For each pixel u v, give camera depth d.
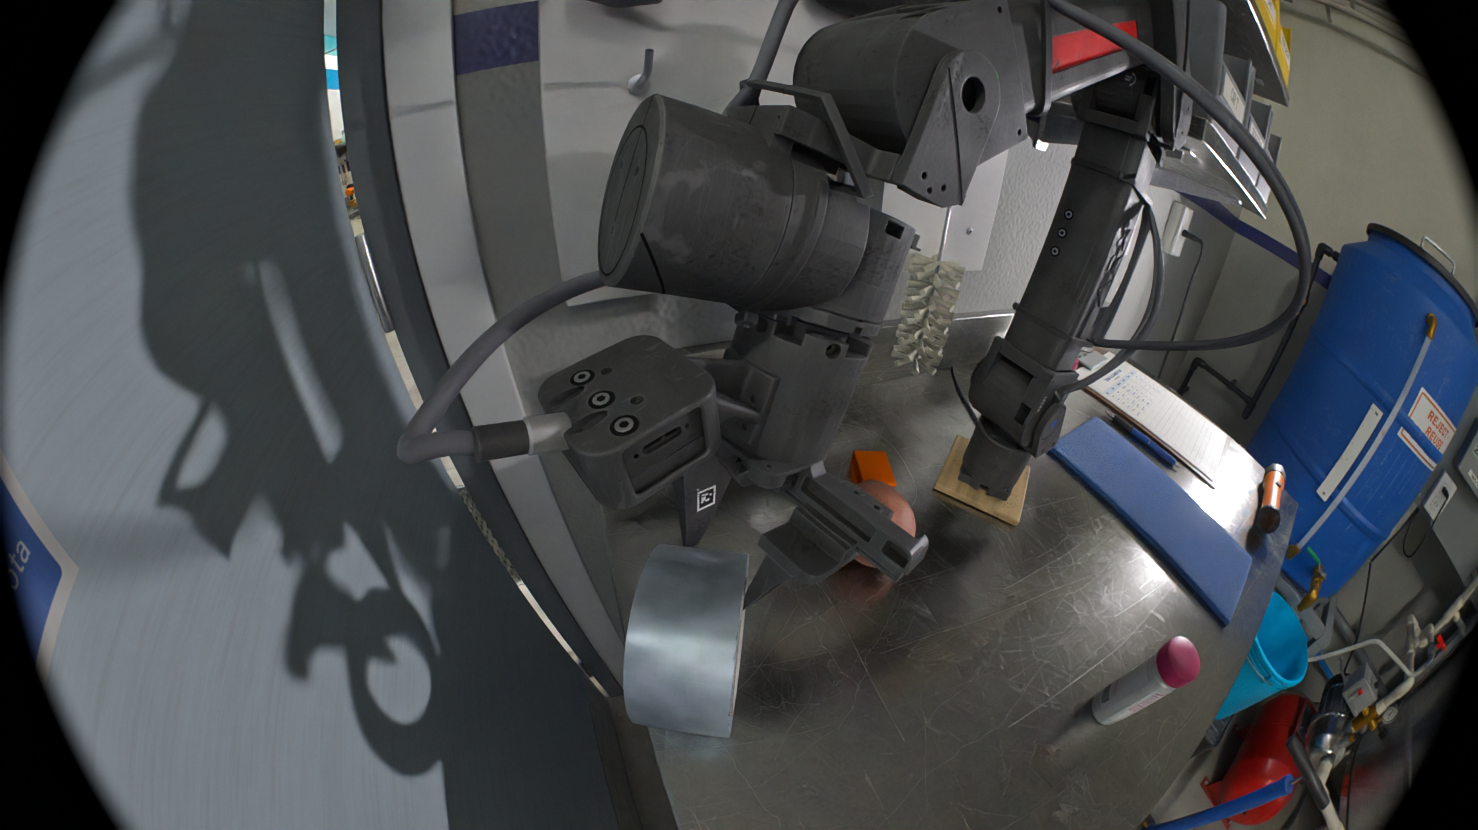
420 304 0.301
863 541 0.167
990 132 0.118
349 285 0.235
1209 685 0.191
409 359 0.323
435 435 0.092
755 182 0.109
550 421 0.114
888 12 0.126
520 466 0.429
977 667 0.251
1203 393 1.070
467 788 0.211
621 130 0.265
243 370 0.121
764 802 0.187
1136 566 0.304
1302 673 0.305
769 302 0.142
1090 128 0.207
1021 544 0.336
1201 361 0.995
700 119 0.101
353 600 0.183
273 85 0.103
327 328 0.205
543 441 0.111
